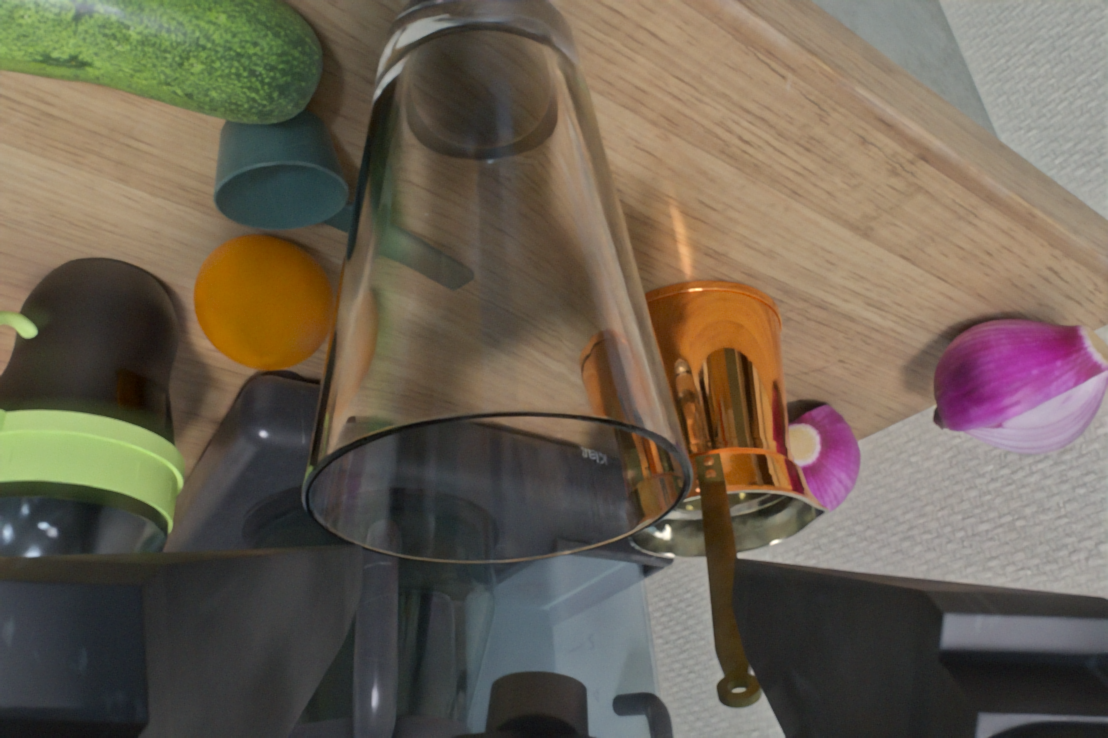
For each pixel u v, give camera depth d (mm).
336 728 407
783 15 300
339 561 167
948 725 103
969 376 421
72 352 326
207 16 233
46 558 113
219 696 127
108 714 108
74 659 107
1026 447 450
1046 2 546
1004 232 390
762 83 307
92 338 332
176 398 457
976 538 494
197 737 121
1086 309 450
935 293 427
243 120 257
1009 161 388
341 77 292
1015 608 107
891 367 486
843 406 521
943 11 602
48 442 300
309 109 302
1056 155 516
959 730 100
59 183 323
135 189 328
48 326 332
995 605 108
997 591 114
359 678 369
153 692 109
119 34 227
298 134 286
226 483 446
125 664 107
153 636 109
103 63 232
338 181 305
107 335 335
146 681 107
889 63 347
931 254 400
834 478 486
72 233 346
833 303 428
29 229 342
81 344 329
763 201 360
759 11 289
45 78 283
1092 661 106
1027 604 108
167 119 301
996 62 563
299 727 414
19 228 341
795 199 361
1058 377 405
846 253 394
